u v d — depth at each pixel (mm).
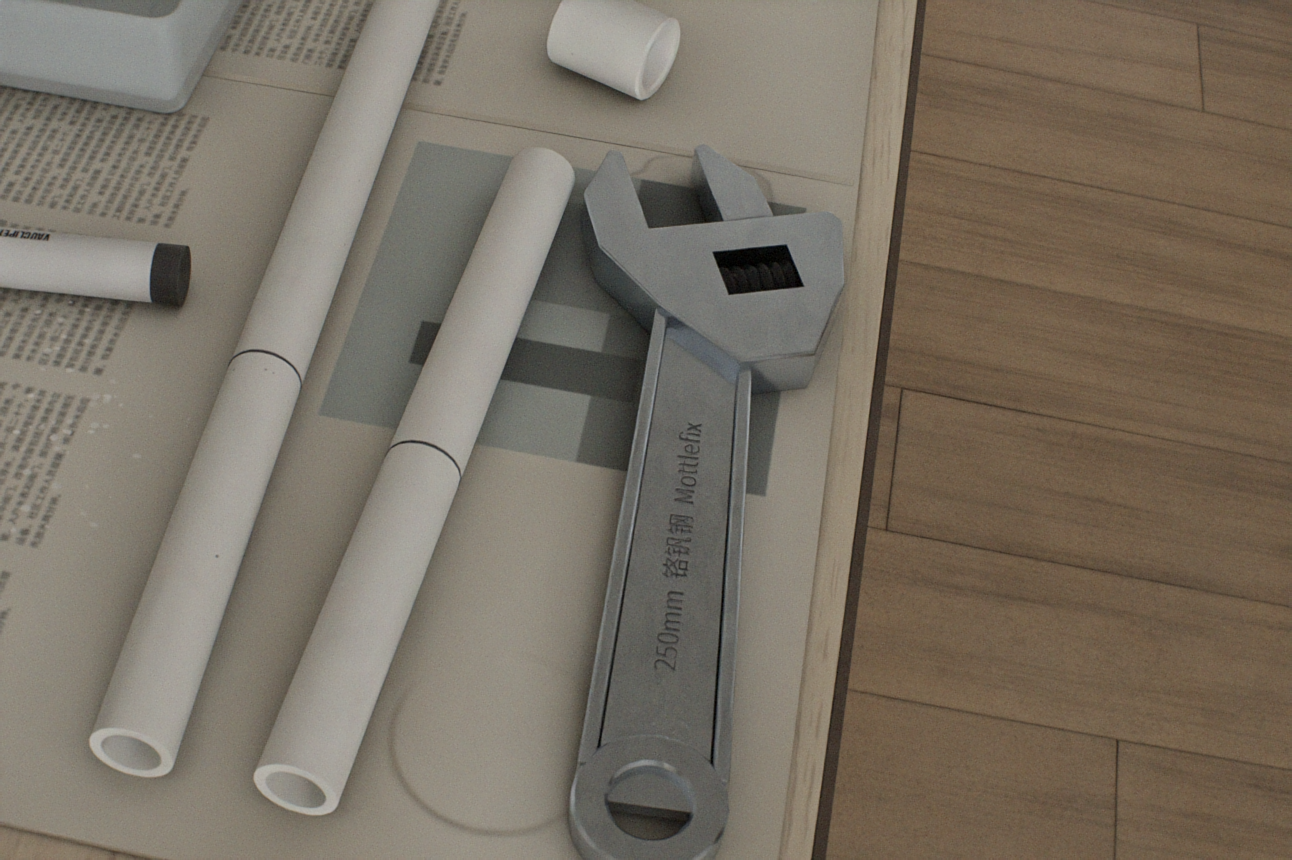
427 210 576
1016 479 1520
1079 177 1781
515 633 476
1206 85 1902
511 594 484
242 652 464
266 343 507
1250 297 1693
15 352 523
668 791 441
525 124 607
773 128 617
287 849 429
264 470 486
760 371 530
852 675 1378
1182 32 1960
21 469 495
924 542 1468
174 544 461
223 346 531
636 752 444
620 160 575
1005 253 1699
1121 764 1346
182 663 440
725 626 470
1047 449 1545
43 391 514
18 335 527
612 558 481
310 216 541
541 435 520
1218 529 1504
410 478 481
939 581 1444
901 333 1618
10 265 527
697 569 484
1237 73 1922
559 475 512
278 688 458
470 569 488
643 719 453
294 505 496
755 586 493
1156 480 1533
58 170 574
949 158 1781
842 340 558
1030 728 1360
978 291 1662
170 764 432
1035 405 1577
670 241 554
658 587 479
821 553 504
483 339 517
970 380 1589
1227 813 1325
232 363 506
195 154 584
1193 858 1298
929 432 1545
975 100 1844
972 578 1448
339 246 541
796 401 538
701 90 627
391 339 539
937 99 1839
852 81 638
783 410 535
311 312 521
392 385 527
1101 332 1643
